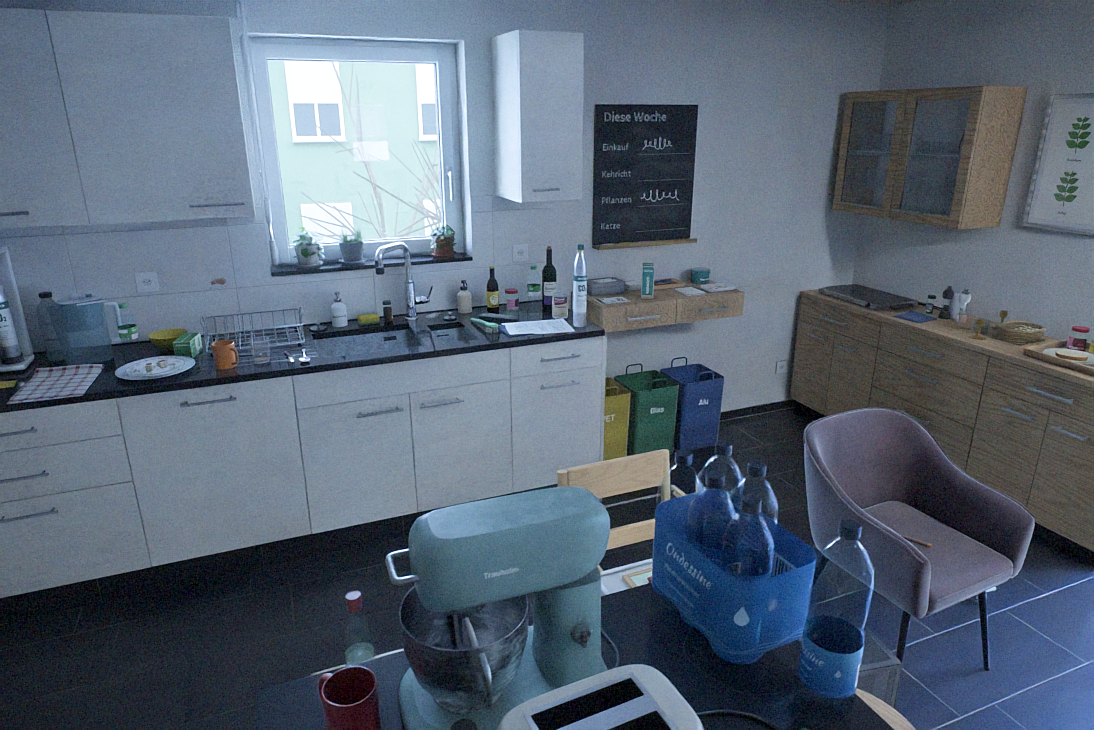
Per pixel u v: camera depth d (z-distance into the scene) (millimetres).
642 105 3598
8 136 2390
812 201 4208
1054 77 3251
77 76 2413
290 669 2455
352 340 3240
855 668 1100
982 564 2222
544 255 3646
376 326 3263
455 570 1006
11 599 2666
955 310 3699
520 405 3178
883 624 2659
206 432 2693
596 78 3480
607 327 3485
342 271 3284
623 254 3830
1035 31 3303
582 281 3165
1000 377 3201
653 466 2015
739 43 3718
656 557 1338
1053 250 3351
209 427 2691
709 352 4252
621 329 3519
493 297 3446
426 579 1006
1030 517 2233
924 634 2607
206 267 3061
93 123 2469
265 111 3088
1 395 2468
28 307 2856
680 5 3532
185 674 2435
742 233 4085
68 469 2548
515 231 3547
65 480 2555
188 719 2253
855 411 2562
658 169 3741
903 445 2564
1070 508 2986
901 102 3671
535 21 3287
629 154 3652
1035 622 2666
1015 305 3554
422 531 1034
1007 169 3474
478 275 3542
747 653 1173
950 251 3850
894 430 2570
